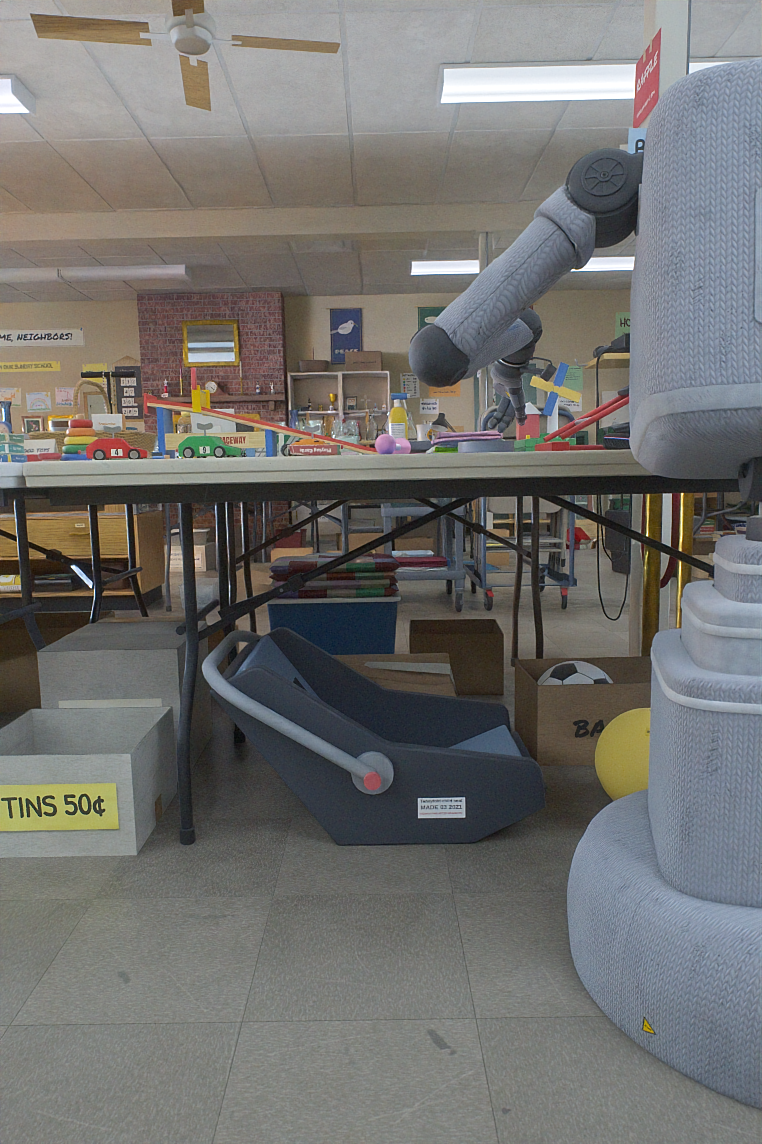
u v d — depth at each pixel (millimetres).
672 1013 899
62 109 4259
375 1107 865
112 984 1086
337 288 8411
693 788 933
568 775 1803
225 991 1066
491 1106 863
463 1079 902
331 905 1275
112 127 4487
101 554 4172
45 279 7459
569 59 3848
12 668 2377
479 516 4123
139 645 1802
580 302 8746
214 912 1261
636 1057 931
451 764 1455
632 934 955
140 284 8072
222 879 1365
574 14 3471
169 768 1695
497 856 1427
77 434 1924
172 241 6025
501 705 1823
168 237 5924
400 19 3484
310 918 1239
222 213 5893
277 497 1379
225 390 8600
